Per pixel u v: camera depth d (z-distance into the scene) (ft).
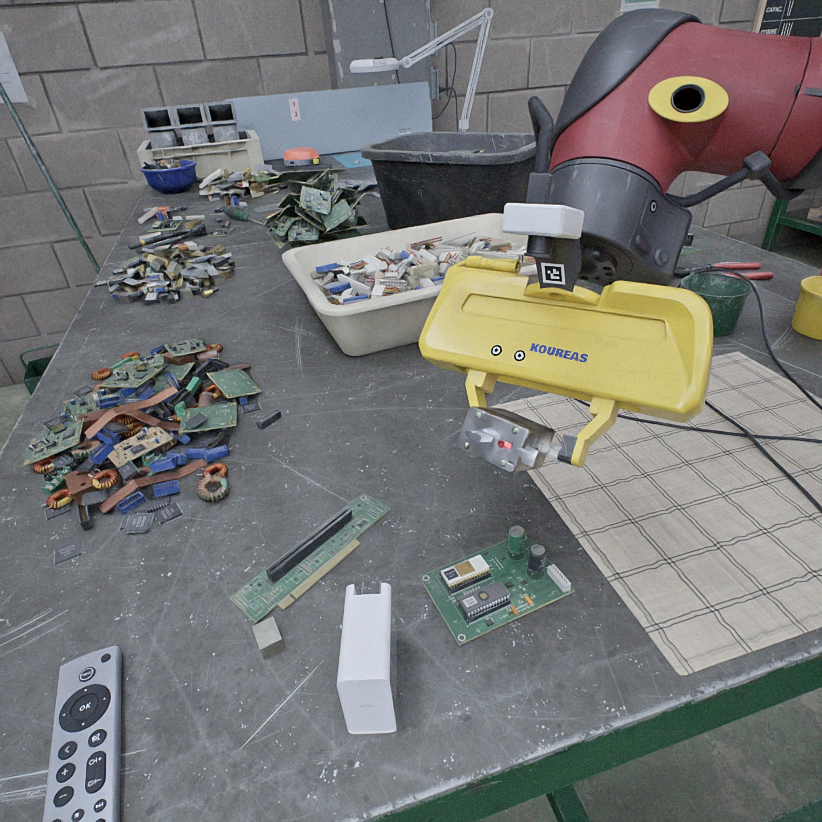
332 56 6.994
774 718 3.778
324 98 6.914
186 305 3.081
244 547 1.544
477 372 1.299
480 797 1.082
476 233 2.975
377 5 6.618
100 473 1.764
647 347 1.100
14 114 6.495
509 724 1.105
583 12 7.939
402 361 2.390
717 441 1.801
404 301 2.279
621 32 1.174
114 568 1.508
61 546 1.581
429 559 1.469
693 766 3.564
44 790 1.055
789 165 1.171
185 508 1.692
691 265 3.130
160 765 1.080
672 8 8.265
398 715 1.133
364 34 6.737
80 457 1.876
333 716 1.139
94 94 6.841
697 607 1.296
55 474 1.821
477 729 1.101
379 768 1.052
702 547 1.443
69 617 1.383
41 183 7.172
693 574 1.374
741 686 1.168
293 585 1.412
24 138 6.593
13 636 1.346
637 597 1.328
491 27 7.710
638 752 1.203
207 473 1.785
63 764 1.058
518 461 1.119
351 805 1.004
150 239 4.118
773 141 1.137
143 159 5.800
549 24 7.898
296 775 1.050
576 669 1.192
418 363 2.367
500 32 7.775
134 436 1.958
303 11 7.001
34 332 8.114
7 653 1.308
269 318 2.862
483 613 1.297
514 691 1.160
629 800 3.429
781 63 1.090
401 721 1.122
